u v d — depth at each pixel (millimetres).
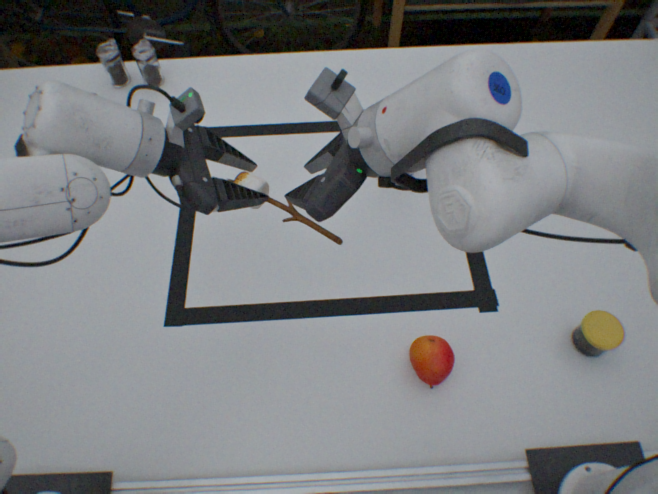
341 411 819
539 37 2591
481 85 363
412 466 775
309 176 1062
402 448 789
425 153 388
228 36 2284
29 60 2580
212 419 817
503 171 362
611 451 745
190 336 889
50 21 2590
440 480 737
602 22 2094
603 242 411
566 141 411
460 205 370
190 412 823
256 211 1020
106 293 934
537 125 1123
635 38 2415
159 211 1024
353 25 2262
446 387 835
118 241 990
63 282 947
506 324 889
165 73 1231
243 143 1111
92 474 744
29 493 731
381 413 817
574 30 2616
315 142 1109
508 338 876
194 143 647
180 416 820
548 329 882
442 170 383
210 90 1197
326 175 517
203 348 877
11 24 2592
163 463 784
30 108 509
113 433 808
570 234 979
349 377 847
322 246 976
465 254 961
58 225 460
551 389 830
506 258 955
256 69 1231
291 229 997
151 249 980
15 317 913
